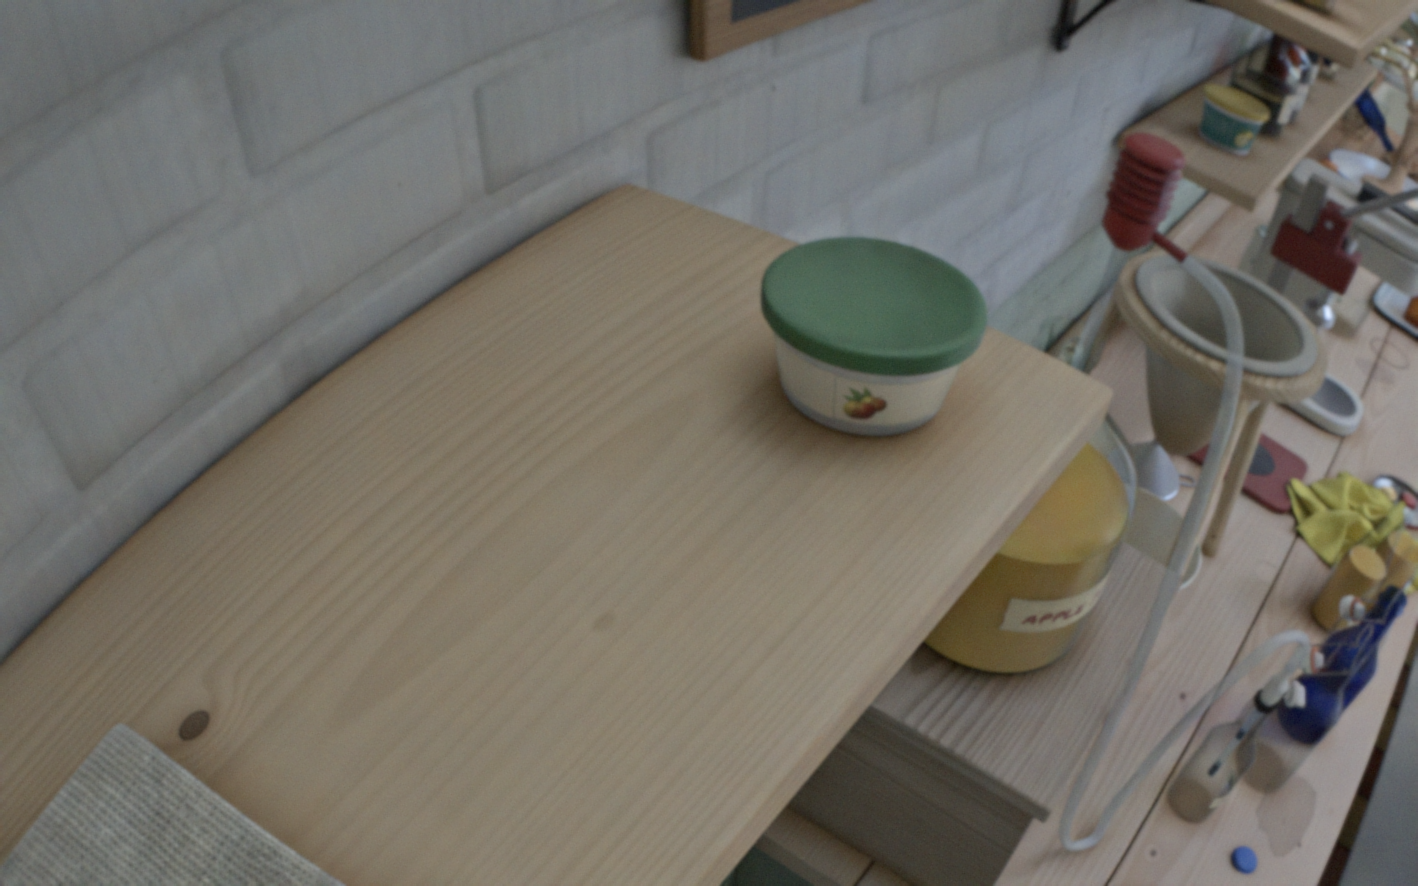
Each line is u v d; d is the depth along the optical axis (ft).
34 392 0.993
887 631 1.186
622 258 1.475
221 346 1.192
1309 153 5.976
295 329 1.290
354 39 0.986
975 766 2.826
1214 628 4.058
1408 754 6.299
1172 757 3.804
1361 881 5.914
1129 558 3.136
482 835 1.080
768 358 1.374
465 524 1.244
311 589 1.206
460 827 1.083
